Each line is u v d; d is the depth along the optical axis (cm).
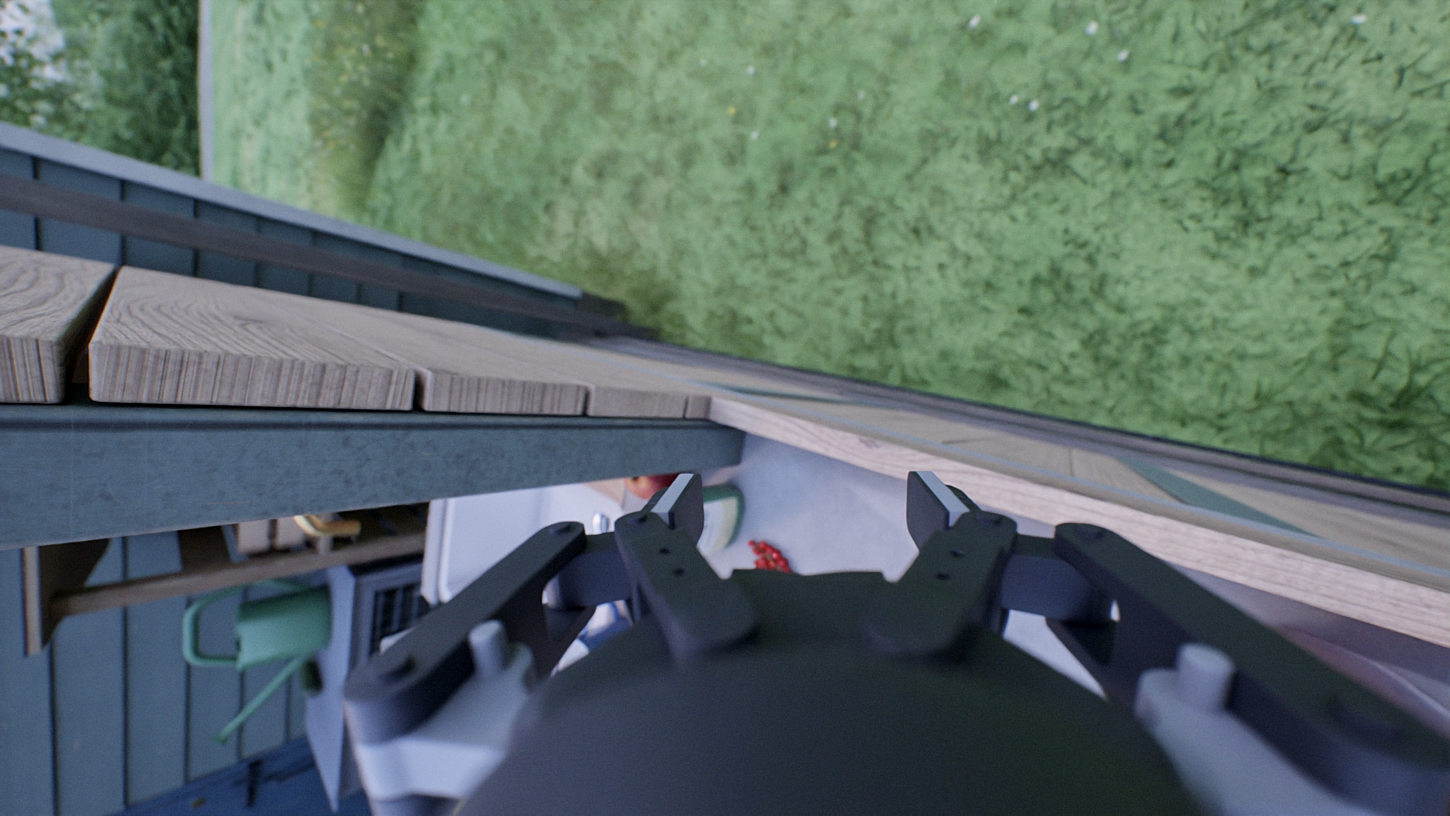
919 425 67.0
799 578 8.8
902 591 6.7
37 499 15.1
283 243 119.6
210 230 109.5
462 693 7.2
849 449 33.6
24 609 86.3
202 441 17.7
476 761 6.2
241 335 22.7
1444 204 90.3
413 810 6.6
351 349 25.5
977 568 7.7
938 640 5.6
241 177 1102.2
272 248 118.2
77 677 127.3
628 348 181.1
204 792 154.6
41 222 106.6
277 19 816.5
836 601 7.9
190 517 17.9
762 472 46.6
